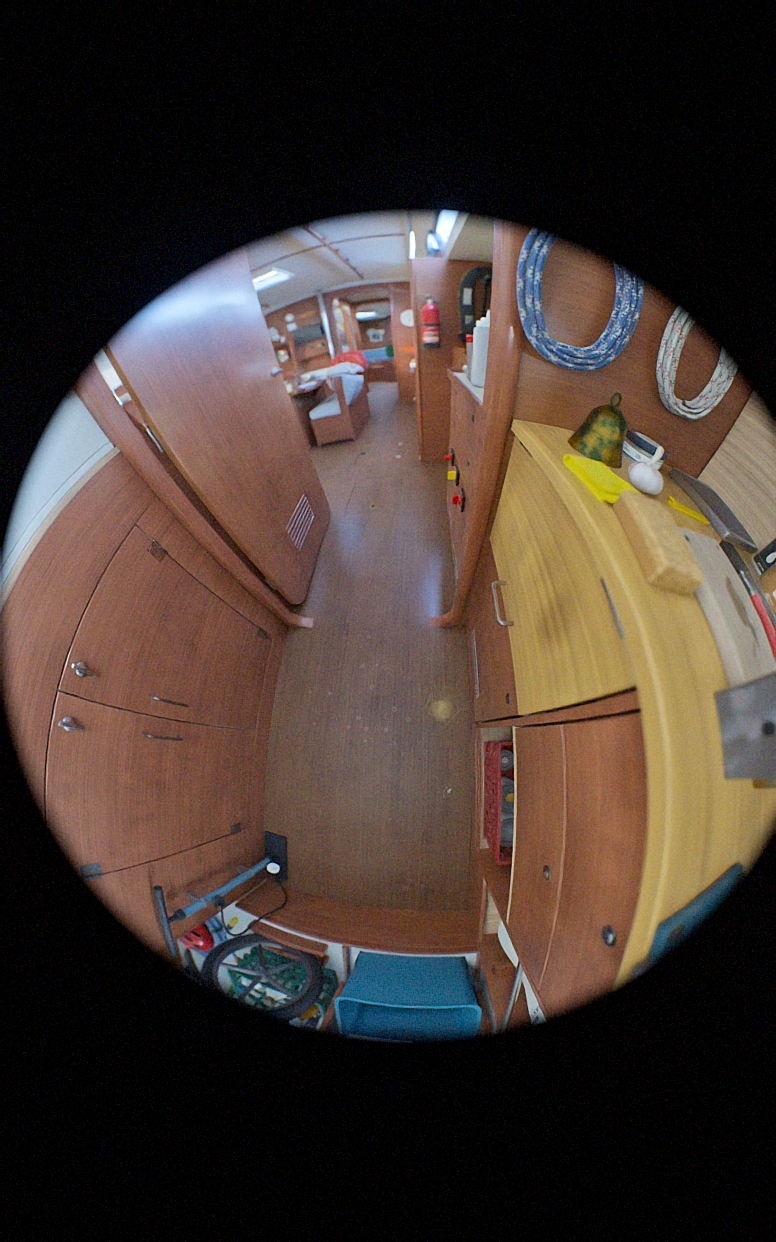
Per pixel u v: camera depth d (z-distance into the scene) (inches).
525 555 14.02
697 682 4.07
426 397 49.80
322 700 38.60
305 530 45.60
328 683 39.90
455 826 28.57
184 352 8.06
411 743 34.92
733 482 6.78
